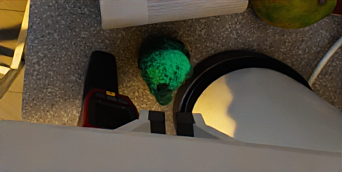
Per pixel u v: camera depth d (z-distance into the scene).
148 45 0.303
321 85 0.331
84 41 0.323
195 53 0.325
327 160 0.077
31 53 0.324
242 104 0.245
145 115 0.137
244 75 0.277
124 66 0.327
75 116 0.335
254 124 0.222
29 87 0.330
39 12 0.318
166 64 0.249
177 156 0.082
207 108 0.275
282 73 0.287
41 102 0.333
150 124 0.130
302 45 0.324
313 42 0.324
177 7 0.224
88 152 0.087
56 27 0.320
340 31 0.322
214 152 0.083
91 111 0.187
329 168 0.074
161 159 0.081
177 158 0.081
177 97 0.323
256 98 0.242
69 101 0.333
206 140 0.092
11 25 1.246
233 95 0.260
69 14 0.318
